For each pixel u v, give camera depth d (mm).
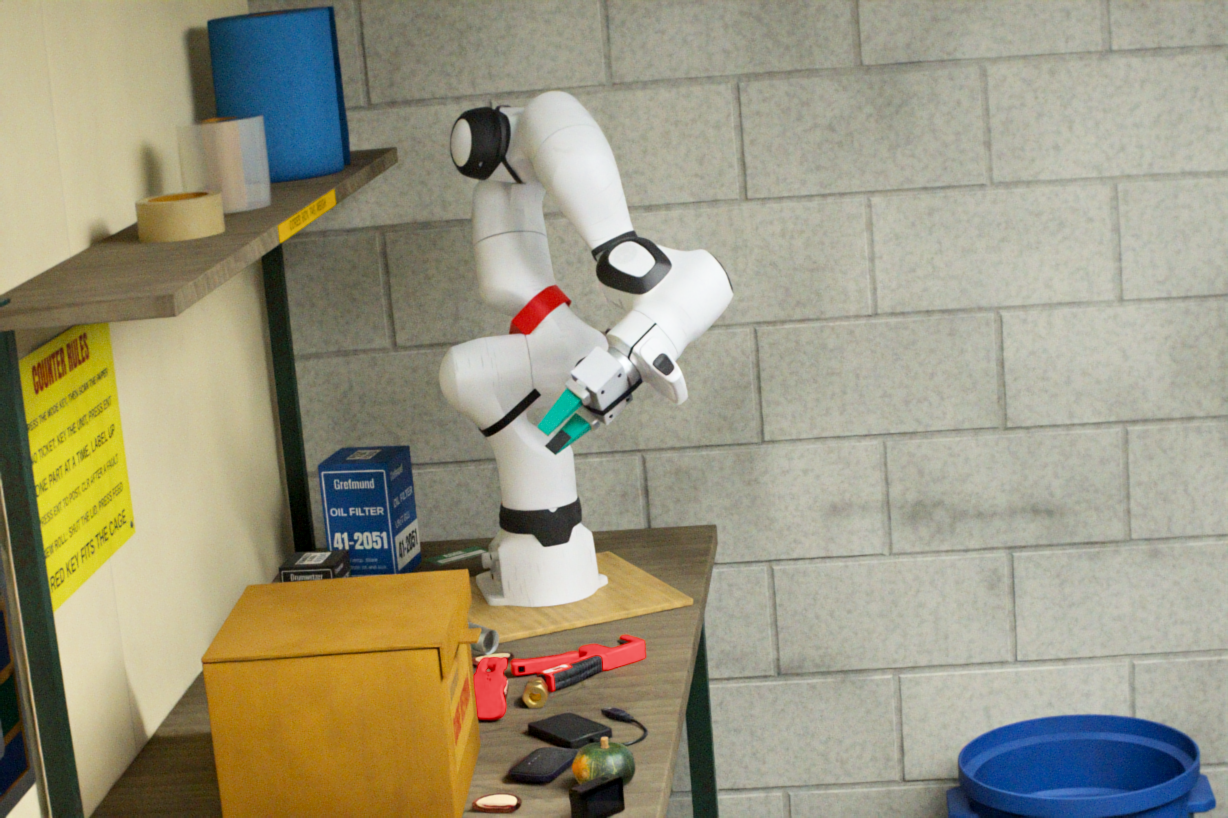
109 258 3005
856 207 4052
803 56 3994
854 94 4002
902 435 4151
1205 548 4145
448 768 2858
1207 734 4234
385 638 2850
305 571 3710
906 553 4204
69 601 3024
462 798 2943
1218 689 4210
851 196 4052
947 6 3948
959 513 4174
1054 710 4249
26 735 2582
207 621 3643
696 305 3298
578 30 4019
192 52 3706
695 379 4157
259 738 2859
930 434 4145
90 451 3123
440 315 4170
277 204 3373
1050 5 3930
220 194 3136
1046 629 4211
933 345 4101
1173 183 3987
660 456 4198
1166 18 3916
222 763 2870
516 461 3663
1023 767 4203
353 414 4232
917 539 4193
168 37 3577
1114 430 4108
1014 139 3996
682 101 4033
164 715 3399
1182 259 4019
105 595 3168
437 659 2824
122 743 3203
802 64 3997
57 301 2702
